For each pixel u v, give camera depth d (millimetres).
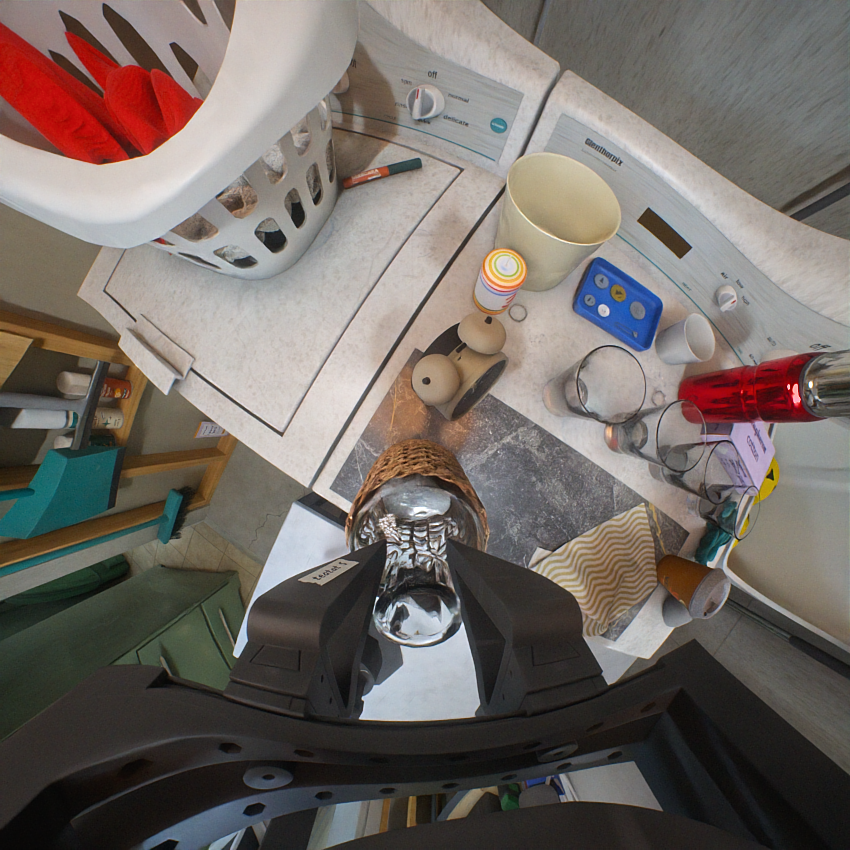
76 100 208
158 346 338
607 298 339
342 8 114
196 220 224
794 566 514
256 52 101
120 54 234
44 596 922
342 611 70
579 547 349
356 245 340
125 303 341
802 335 235
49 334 346
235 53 101
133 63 237
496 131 275
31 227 327
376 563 111
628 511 348
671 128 275
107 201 103
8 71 201
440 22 197
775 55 232
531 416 347
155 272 340
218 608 1037
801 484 569
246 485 1275
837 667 468
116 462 583
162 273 340
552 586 71
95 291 340
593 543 349
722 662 635
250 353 344
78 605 767
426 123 302
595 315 340
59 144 211
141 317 337
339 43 117
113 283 339
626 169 234
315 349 344
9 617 918
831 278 204
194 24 204
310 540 485
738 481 326
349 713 68
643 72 256
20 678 547
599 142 222
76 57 228
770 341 261
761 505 659
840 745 512
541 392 346
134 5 217
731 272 241
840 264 203
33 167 103
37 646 624
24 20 217
